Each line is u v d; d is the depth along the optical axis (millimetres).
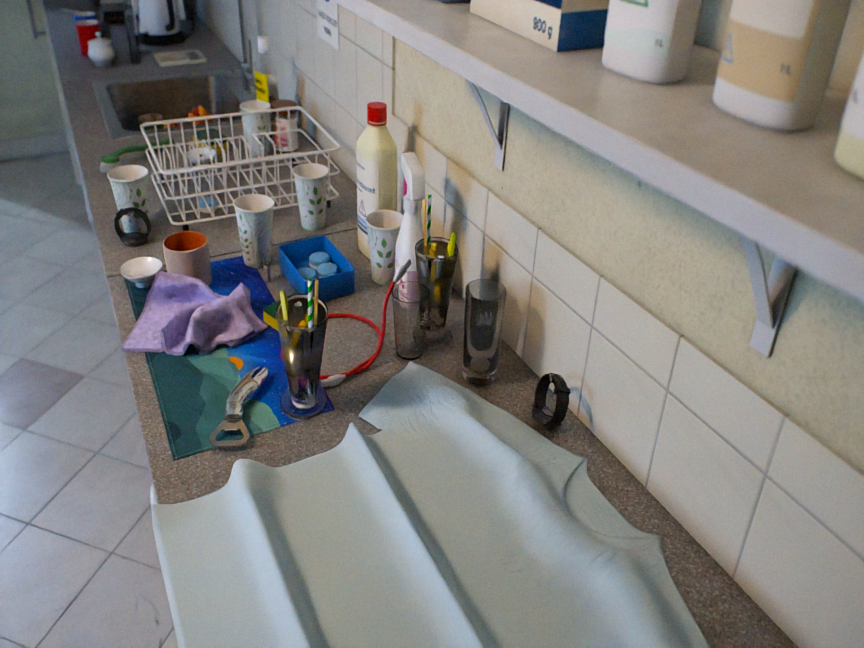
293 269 1334
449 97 1283
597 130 559
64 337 2889
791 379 746
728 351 813
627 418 983
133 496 2229
